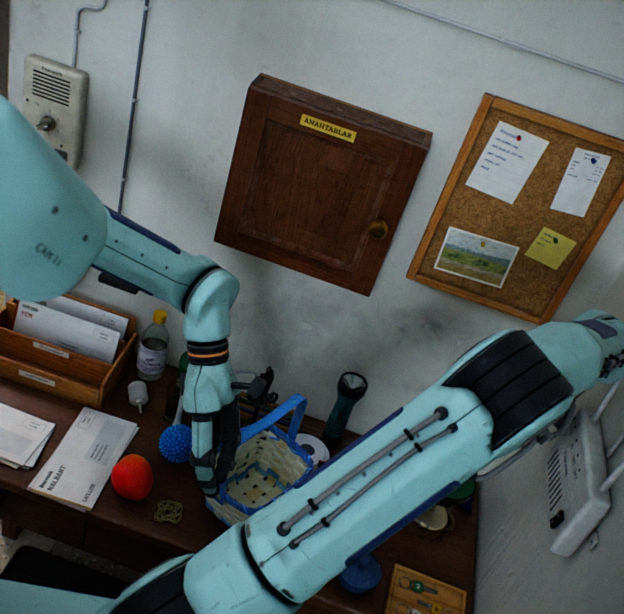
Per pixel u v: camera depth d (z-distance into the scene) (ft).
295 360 5.076
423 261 4.371
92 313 5.056
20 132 1.033
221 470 3.530
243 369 5.230
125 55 4.119
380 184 3.953
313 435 5.155
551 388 2.208
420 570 4.509
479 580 4.581
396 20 3.695
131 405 4.936
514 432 2.199
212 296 3.301
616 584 2.955
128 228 3.032
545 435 2.287
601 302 4.261
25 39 4.202
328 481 2.293
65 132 4.362
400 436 2.238
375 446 2.291
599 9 3.465
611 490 3.290
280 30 3.850
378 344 4.838
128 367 5.201
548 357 2.358
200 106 4.190
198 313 3.305
